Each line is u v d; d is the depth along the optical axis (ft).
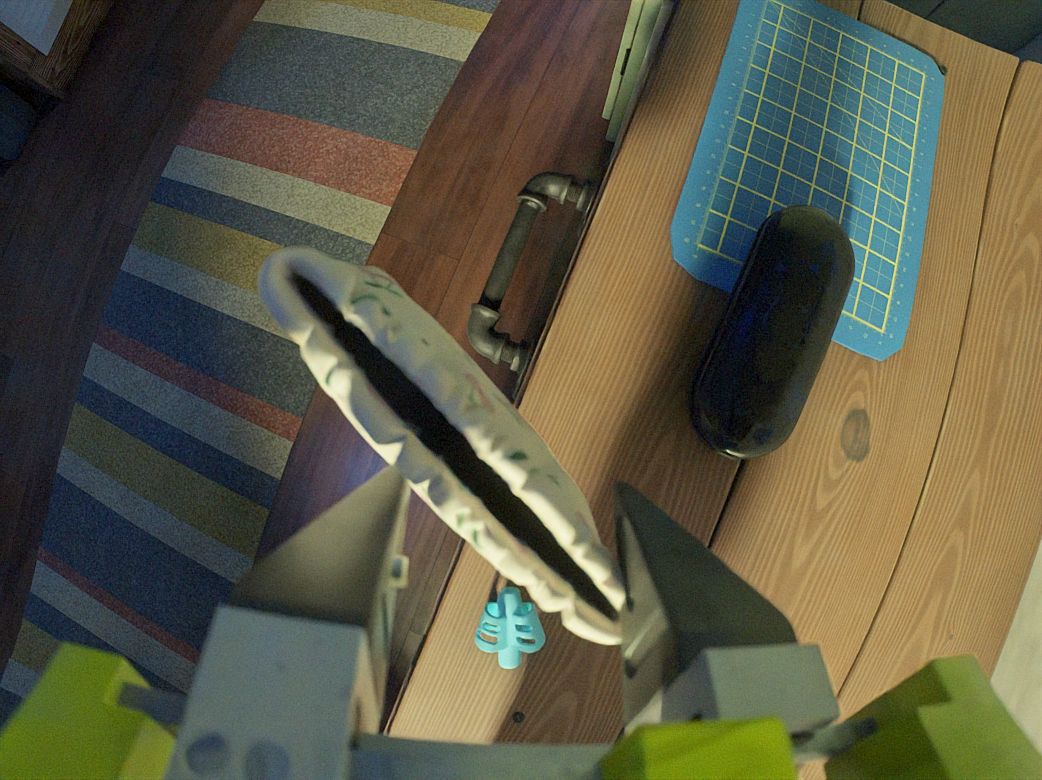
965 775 0.195
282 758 0.187
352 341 0.681
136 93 3.892
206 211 3.818
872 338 1.038
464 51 3.840
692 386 0.994
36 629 3.708
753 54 1.066
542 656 1.032
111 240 3.836
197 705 0.194
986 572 1.023
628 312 1.055
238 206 3.814
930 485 1.034
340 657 0.228
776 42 1.067
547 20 3.855
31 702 0.202
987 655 1.015
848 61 1.064
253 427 3.748
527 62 3.840
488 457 0.393
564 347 1.054
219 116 3.852
